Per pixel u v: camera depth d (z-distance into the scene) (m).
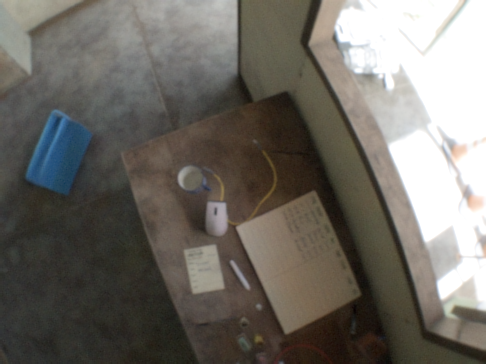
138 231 1.820
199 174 1.105
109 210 1.846
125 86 2.011
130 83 2.014
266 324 1.002
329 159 1.070
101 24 2.135
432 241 1.768
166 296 1.742
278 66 1.200
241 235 1.051
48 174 1.726
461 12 1.407
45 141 1.760
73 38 2.119
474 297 1.267
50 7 1.986
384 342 0.970
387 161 0.779
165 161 1.120
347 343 0.977
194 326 1.004
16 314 1.701
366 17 1.804
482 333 0.474
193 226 1.073
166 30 2.097
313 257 1.034
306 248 1.037
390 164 0.778
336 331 0.988
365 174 0.838
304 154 1.109
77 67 2.058
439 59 2.051
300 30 0.866
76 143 1.794
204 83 2.000
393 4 2.155
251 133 1.135
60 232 1.821
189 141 1.133
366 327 0.987
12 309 1.708
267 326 1.000
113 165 1.902
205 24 2.100
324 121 0.988
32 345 1.656
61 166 1.706
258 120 1.144
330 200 1.083
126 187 1.873
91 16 2.159
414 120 1.936
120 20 2.134
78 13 2.176
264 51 1.287
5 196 1.874
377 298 1.019
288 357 0.973
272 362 0.972
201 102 1.973
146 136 1.935
